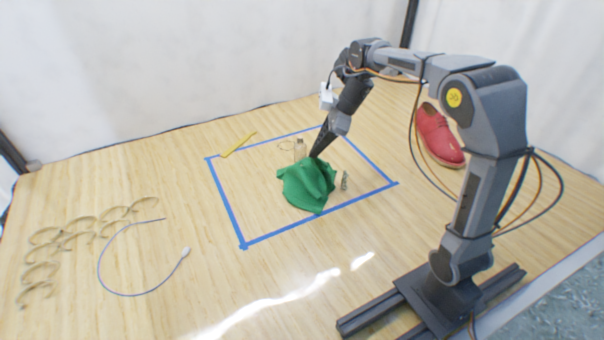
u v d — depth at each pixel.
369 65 0.578
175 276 0.668
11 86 0.810
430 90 0.426
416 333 0.548
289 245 0.726
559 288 1.368
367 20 1.214
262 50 1.092
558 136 0.946
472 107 0.366
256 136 1.067
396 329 0.581
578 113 0.883
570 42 0.846
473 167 0.408
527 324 1.253
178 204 0.828
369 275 0.666
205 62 1.019
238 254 0.708
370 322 0.581
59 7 0.771
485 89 0.364
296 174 0.850
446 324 0.549
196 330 0.583
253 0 0.977
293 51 1.136
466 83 0.367
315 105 1.227
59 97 0.886
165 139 1.058
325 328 0.584
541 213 0.502
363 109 1.201
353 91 0.659
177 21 0.904
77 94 0.905
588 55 0.817
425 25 1.248
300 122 1.133
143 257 0.704
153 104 1.020
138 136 1.061
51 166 0.953
